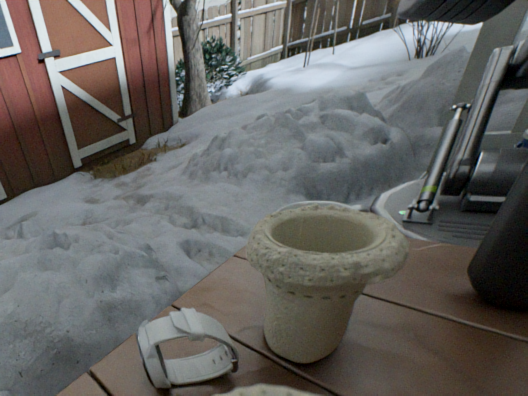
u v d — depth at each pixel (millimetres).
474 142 644
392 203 740
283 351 198
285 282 161
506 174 586
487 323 187
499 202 597
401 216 687
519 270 174
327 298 164
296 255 154
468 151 642
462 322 193
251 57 6836
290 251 155
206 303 271
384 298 224
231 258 320
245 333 231
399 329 199
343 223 176
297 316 177
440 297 211
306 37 7012
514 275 177
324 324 174
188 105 4312
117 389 219
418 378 171
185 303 279
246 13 6284
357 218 169
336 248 186
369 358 188
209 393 197
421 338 190
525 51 609
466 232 586
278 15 6978
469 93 1082
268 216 194
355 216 170
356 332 206
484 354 172
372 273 139
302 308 174
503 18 959
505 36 971
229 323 244
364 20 6135
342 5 6276
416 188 768
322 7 6530
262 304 251
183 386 207
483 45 1012
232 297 268
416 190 760
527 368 161
